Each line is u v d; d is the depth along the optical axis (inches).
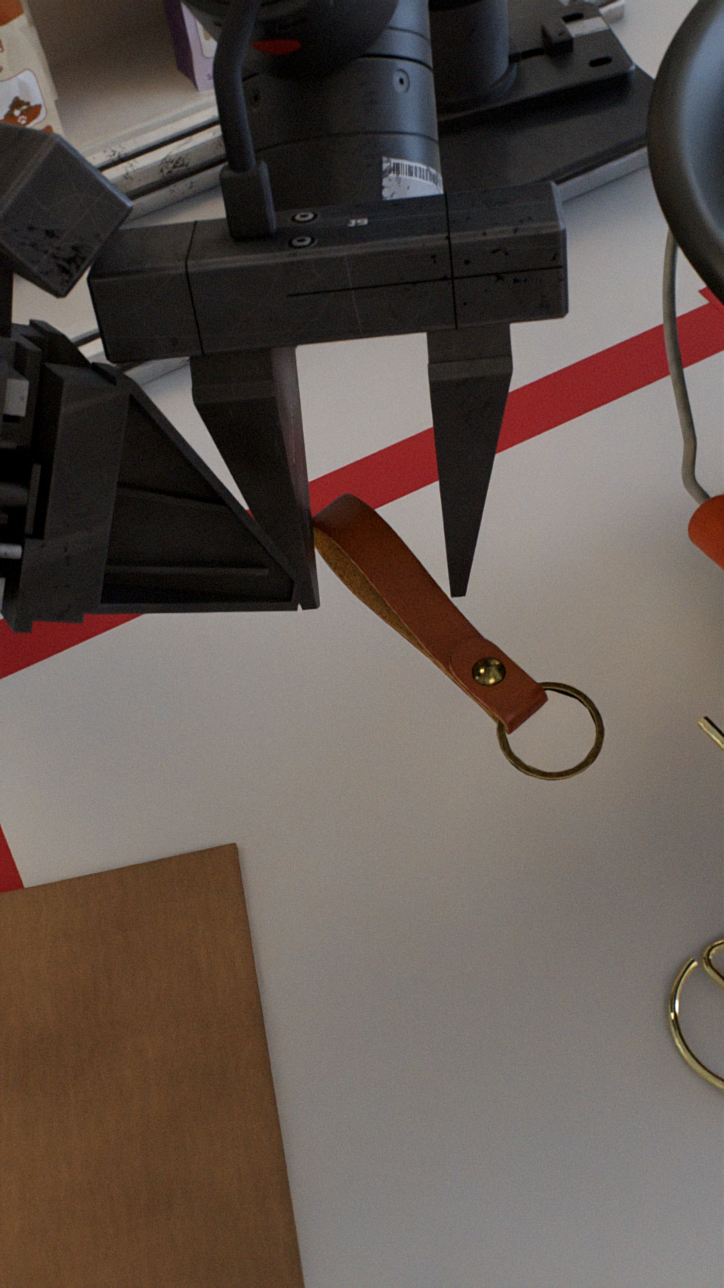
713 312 29.54
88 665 26.19
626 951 21.84
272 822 23.85
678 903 22.19
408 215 15.18
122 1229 20.17
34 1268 20.01
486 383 17.10
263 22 14.30
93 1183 20.58
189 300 15.15
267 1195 20.21
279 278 14.97
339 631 25.97
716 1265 19.17
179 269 14.96
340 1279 19.62
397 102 17.09
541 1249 19.54
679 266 30.47
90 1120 21.12
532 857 22.93
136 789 24.54
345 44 15.64
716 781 23.33
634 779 23.52
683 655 24.80
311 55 15.55
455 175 30.79
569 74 31.70
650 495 26.95
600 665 24.89
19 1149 21.00
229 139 14.51
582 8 33.09
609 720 24.23
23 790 24.80
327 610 26.28
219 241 15.27
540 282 14.92
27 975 22.58
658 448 27.60
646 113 31.24
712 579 25.66
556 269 14.83
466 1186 20.13
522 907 22.45
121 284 15.06
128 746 25.07
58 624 26.82
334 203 17.04
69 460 15.42
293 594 17.96
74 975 22.49
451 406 17.34
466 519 18.62
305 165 17.04
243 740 24.86
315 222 15.34
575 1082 20.78
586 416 28.30
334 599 26.41
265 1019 21.89
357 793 23.98
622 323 29.69
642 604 25.53
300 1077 21.30
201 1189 20.36
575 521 26.80
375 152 17.02
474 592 26.12
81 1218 20.32
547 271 14.84
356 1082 21.16
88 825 24.24
